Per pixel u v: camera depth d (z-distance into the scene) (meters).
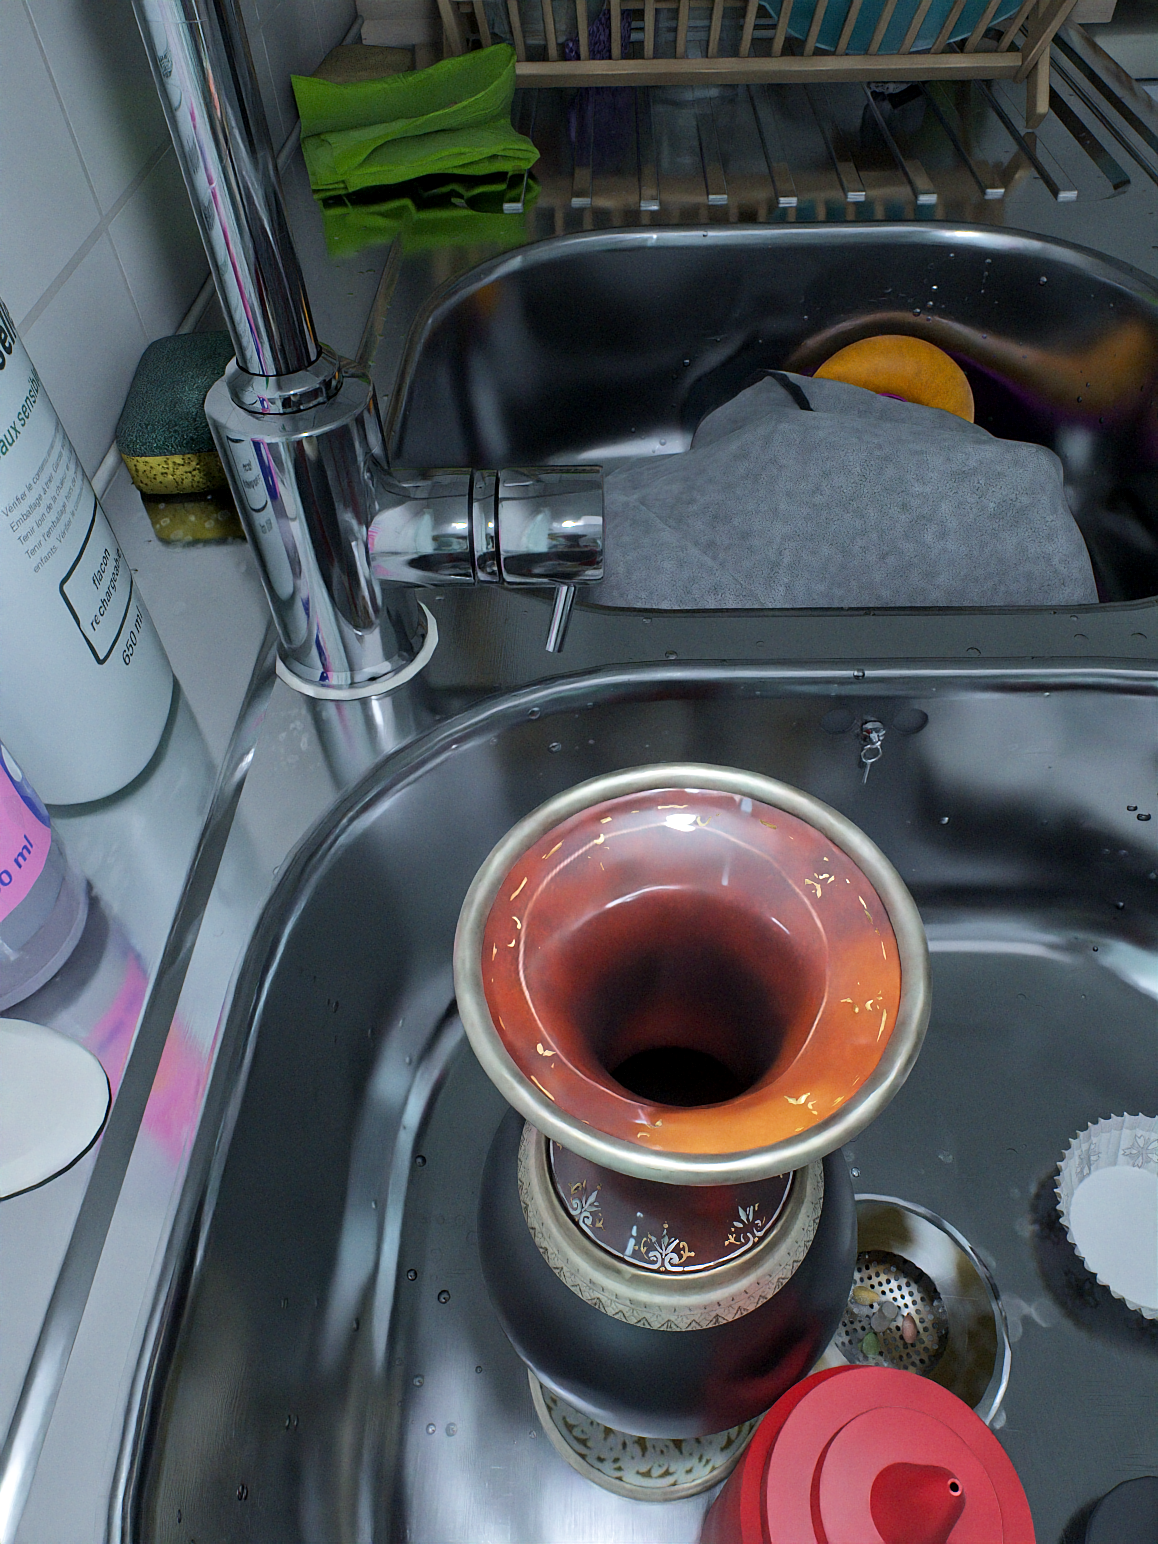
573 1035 0.159
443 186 0.655
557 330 0.633
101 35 0.450
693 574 0.489
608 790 0.171
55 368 0.412
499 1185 0.225
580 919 0.170
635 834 0.174
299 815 0.324
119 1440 0.215
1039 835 0.418
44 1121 0.253
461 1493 0.331
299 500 0.302
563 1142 0.133
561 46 0.855
